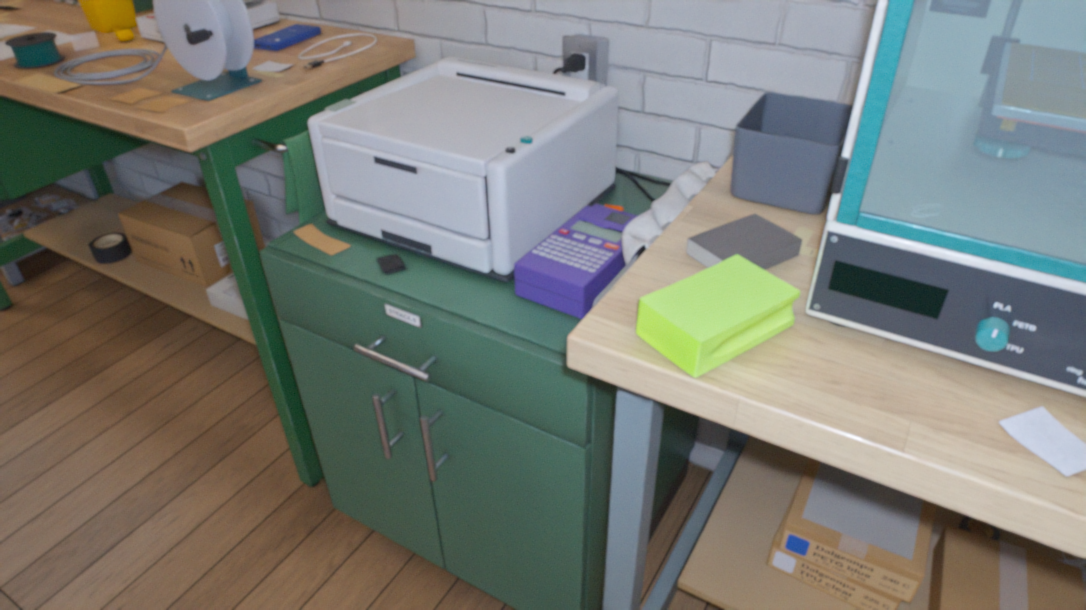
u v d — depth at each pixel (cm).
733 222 77.3
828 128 88.9
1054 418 55.2
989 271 54.1
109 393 191.8
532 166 99.0
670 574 123.0
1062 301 52.4
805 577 118.1
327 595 142.3
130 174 239.8
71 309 224.2
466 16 138.1
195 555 150.1
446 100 114.6
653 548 150.5
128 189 246.0
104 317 220.5
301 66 131.2
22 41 133.7
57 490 164.5
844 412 56.2
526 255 99.5
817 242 77.4
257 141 121.2
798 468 139.5
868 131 52.9
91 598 141.7
